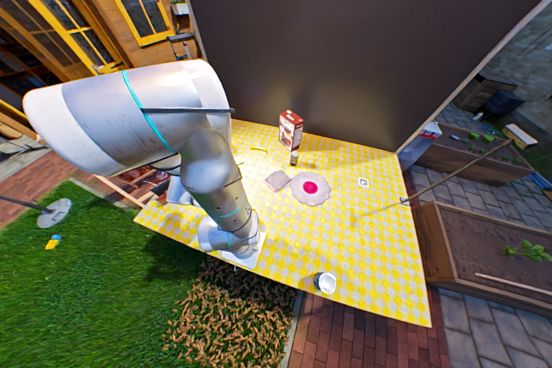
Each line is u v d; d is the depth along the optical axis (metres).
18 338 0.911
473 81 3.094
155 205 0.908
